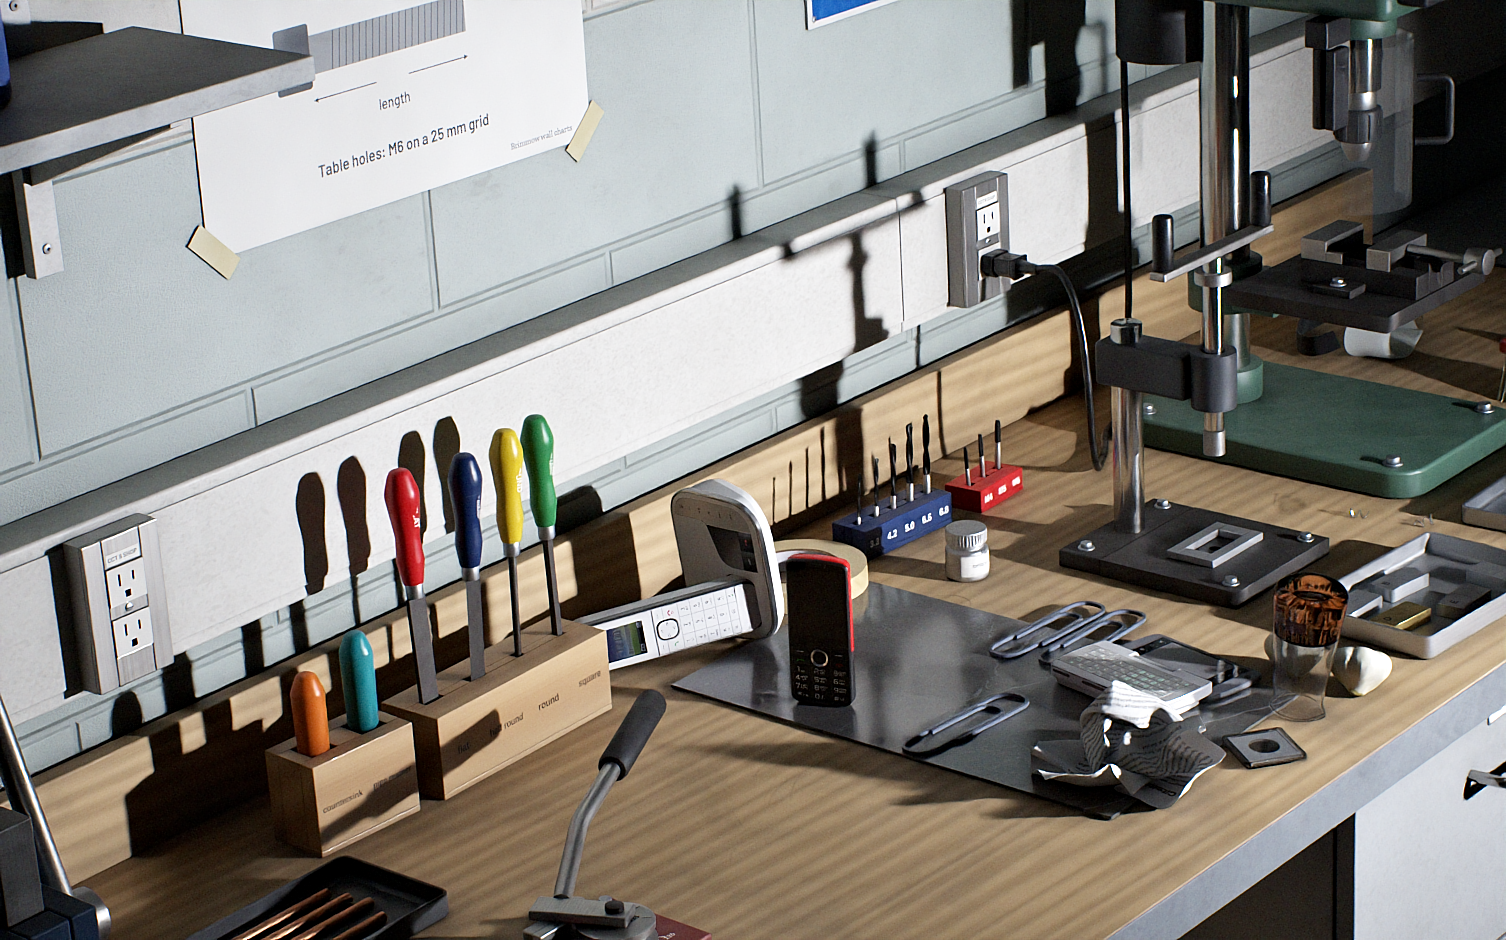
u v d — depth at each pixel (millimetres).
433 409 2707
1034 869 2491
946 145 3247
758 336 3004
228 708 2634
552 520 2724
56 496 2494
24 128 2179
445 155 2732
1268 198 2945
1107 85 3436
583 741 2738
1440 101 3969
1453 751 2817
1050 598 2961
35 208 2406
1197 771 2578
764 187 3050
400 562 2616
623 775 2555
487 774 2684
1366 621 2826
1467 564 2973
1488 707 2779
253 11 2548
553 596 2752
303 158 2615
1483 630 2849
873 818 2583
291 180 2609
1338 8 3057
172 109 2239
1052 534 3100
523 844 2573
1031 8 3310
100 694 2470
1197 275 2909
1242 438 3225
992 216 3204
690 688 2816
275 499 2594
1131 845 2519
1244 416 3281
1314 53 3075
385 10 2651
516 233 2815
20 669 2434
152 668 2503
